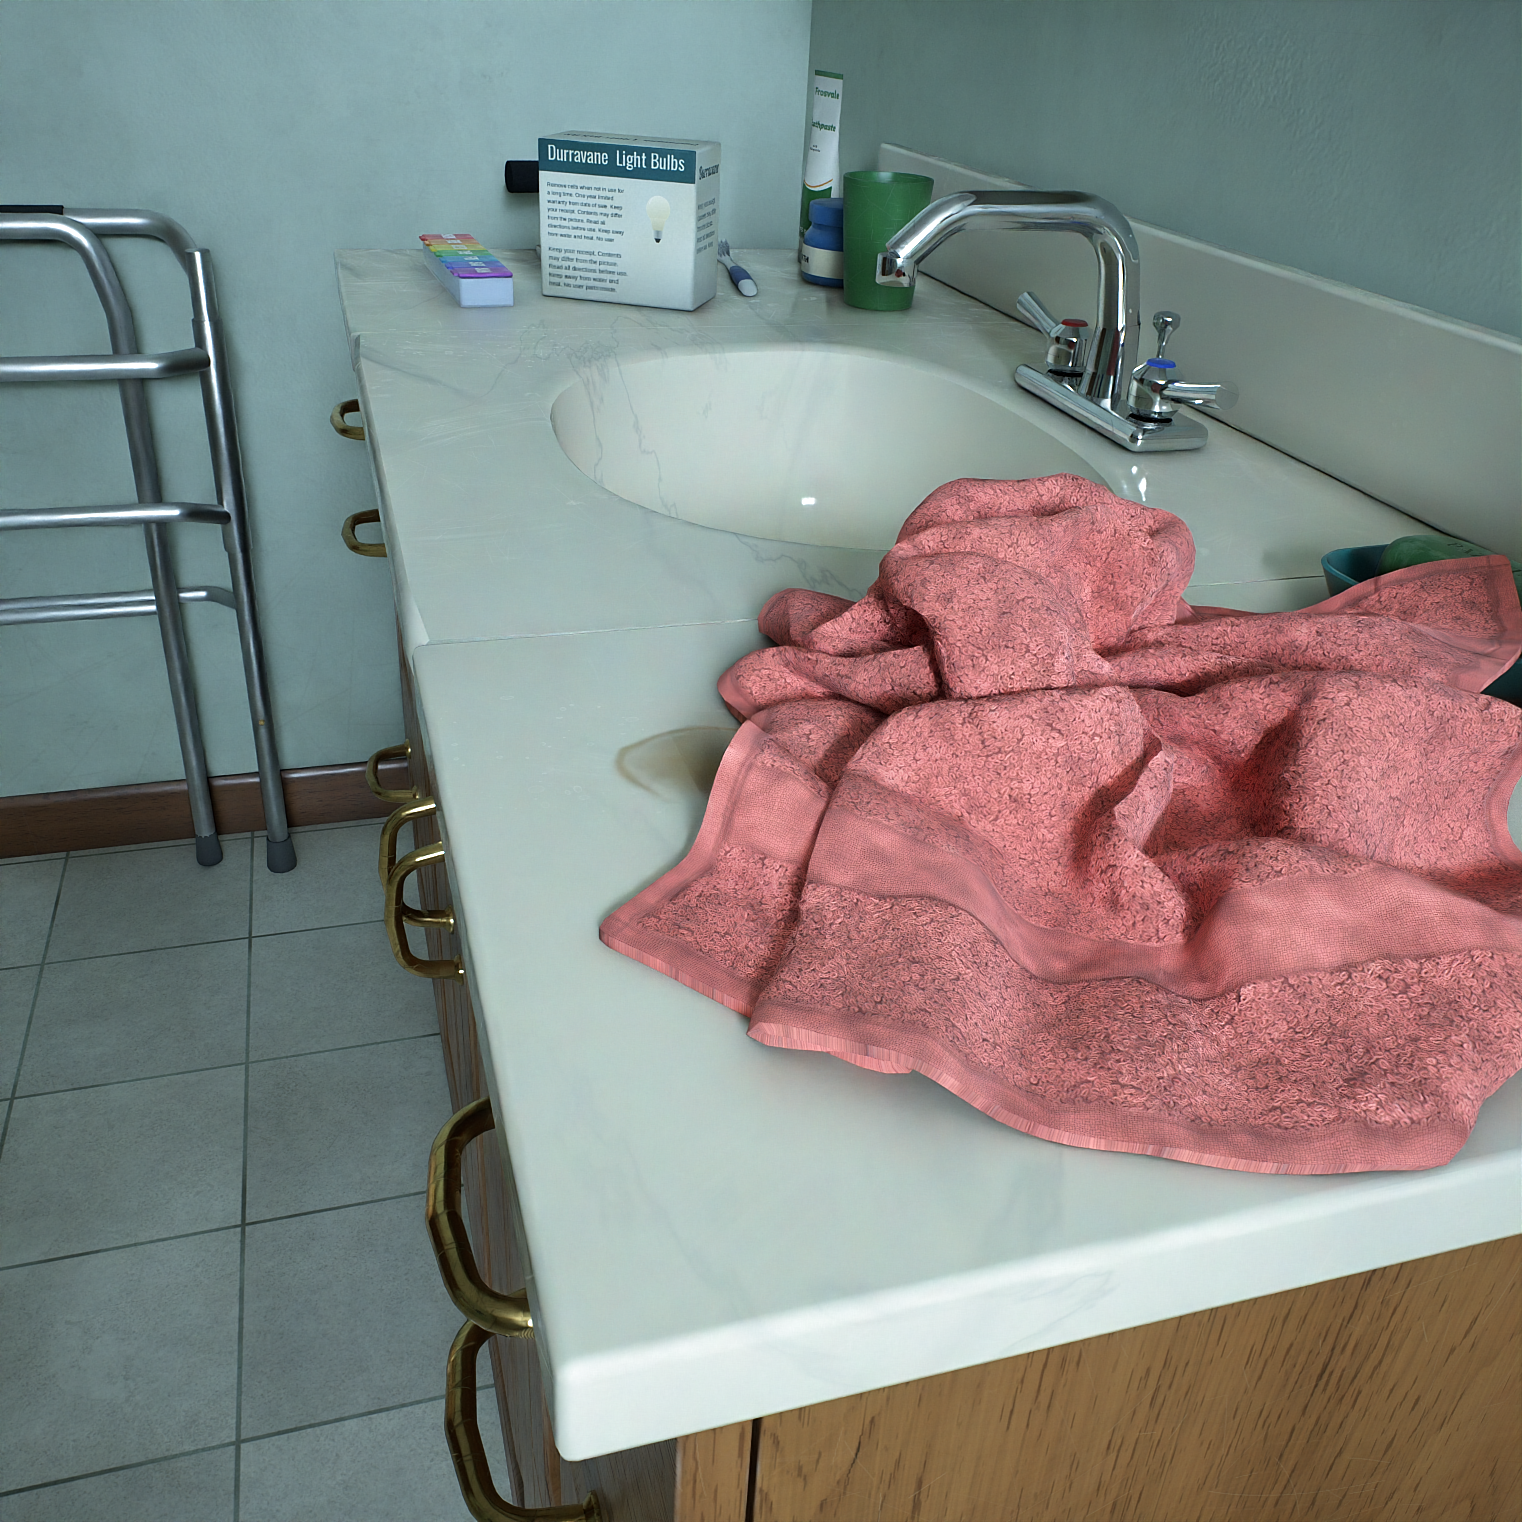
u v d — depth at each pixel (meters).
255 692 1.688
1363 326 0.768
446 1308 1.238
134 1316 1.215
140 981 1.607
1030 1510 0.366
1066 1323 0.309
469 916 0.398
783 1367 0.287
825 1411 0.319
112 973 1.618
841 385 1.042
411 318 1.048
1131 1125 0.328
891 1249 0.299
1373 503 0.769
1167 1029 0.351
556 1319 0.280
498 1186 0.808
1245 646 0.517
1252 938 0.366
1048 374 0.925
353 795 1.909
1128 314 0.857
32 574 1.661
